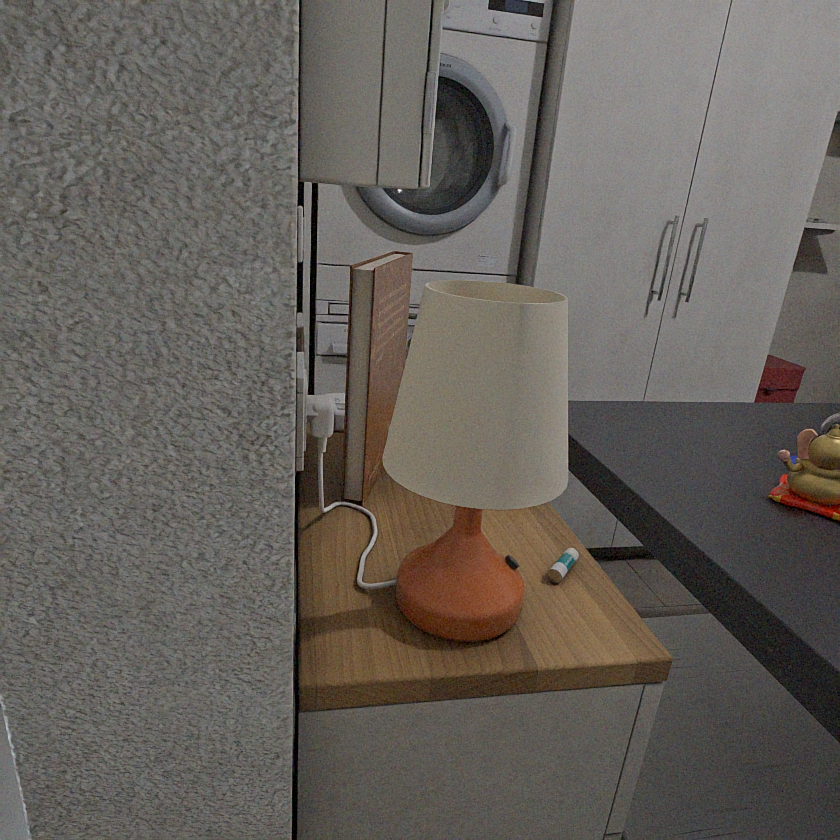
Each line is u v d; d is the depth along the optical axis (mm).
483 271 1812
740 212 1794
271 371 270
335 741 461
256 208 245
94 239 239
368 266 636
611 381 1918
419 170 476
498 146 1650
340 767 472
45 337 248
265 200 245
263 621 316
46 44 214
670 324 1884
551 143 1647
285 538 301
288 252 254
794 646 614
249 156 238
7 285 239
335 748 464
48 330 248
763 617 654
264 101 232
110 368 257
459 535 505
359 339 632
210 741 338
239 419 275
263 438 281
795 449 1120
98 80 221
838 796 1109
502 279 1834
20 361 250
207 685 325
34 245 236
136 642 307
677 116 1662
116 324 251
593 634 516
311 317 2247
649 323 1870
